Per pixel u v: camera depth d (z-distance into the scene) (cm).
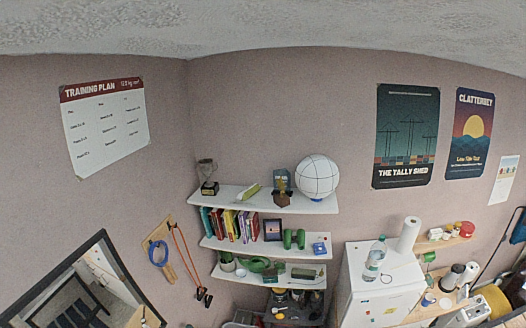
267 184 121.1
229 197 110.4
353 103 102.8
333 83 101.7
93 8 21.8
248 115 112.2
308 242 116.0
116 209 58.7
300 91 105.2
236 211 123.1
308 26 62.0
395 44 77.6
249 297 157.1
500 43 35.9
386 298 76.3
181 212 104.2
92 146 49.9
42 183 29.5
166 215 90.4
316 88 103.7
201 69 109.2
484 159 95.3
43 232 26.7
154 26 42.5
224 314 136.7
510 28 23.8
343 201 117.4
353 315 82.7
